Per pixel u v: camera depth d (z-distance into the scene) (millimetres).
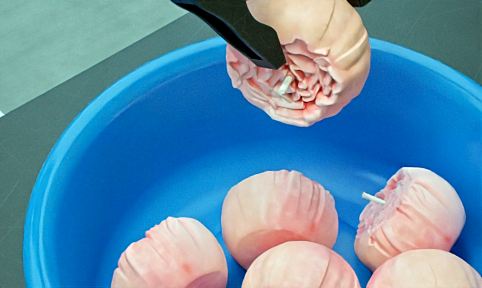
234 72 593
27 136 848
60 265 639
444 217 690
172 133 768
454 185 754
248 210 696
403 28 935
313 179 809
